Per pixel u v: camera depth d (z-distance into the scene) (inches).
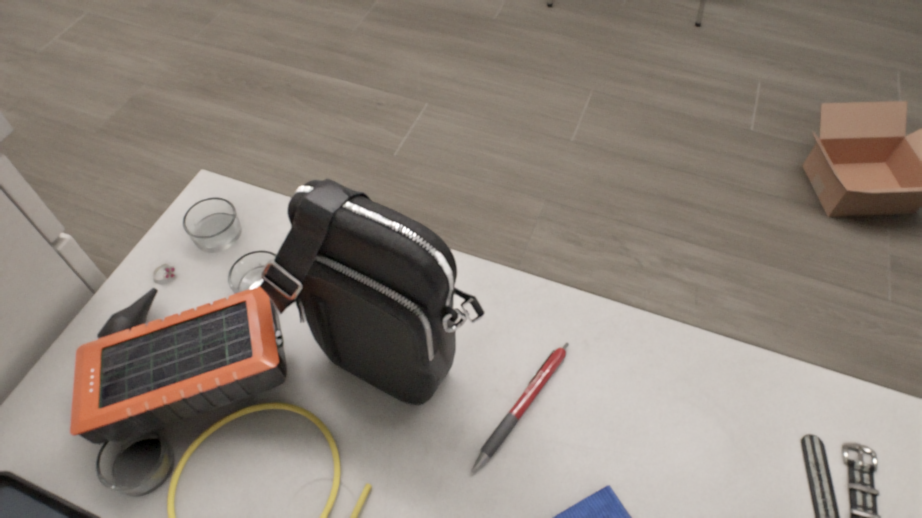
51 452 19.94
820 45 80.32
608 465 19.76
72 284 22.94
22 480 18.80
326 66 77.51
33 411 20.74
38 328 22.05
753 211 63.97
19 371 21.80
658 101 73.79
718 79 76.20
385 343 18.20
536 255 60.70
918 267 59.90
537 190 65.59
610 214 63.71
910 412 20.75
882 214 63.77
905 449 20.01
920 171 62.82
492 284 23.75
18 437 20.22
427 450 20.04
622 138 70.14
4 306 20.47
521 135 70.38
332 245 16.68
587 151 68.93
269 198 26.24
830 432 20.36
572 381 21.44
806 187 65.91
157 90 74.94
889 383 52.85
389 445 20.13
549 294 23.49
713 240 61.79
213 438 20.24
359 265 16.71
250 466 19.72
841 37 81.36
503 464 19.78
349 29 81.99
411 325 16.66
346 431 20.40
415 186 65.90
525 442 20.20
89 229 62.52
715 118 72.11
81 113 72.59
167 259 24.40
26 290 21.11
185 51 79.35
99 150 69.03
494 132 70.66
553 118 72.03
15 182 19.62
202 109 72.93
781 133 70.70
